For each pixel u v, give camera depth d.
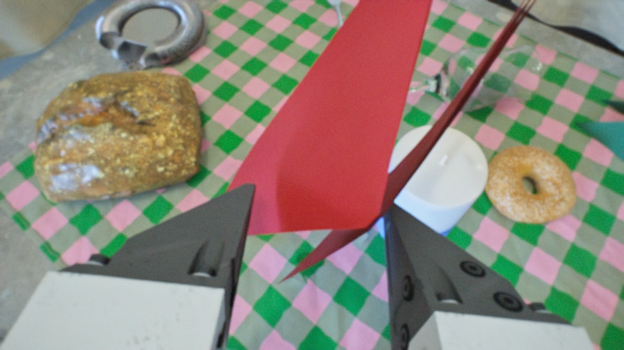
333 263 0.369
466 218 0.385
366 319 0.343
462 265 0.122
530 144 0.426
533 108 0.450
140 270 0.097
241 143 0.437
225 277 0.099
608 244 0.370
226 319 0.109
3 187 0.419
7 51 0.506
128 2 0.512
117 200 0.407
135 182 0.368
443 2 0.541
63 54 0.514
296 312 0.349
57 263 0.376
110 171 0.354
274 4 0.549
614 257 0.364
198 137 0.401
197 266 0.102
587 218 0.384
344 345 0.334
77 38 0.528
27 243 0.388
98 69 0.499
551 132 0.433
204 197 0.396
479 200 0.396
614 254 0.366
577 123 0.434
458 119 0.445
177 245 0.109
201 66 0.496
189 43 0.506
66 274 0.090
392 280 0.138
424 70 0.482
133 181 0.367
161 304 0.088
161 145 0.365
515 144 0.427
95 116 0.362
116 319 0.084
